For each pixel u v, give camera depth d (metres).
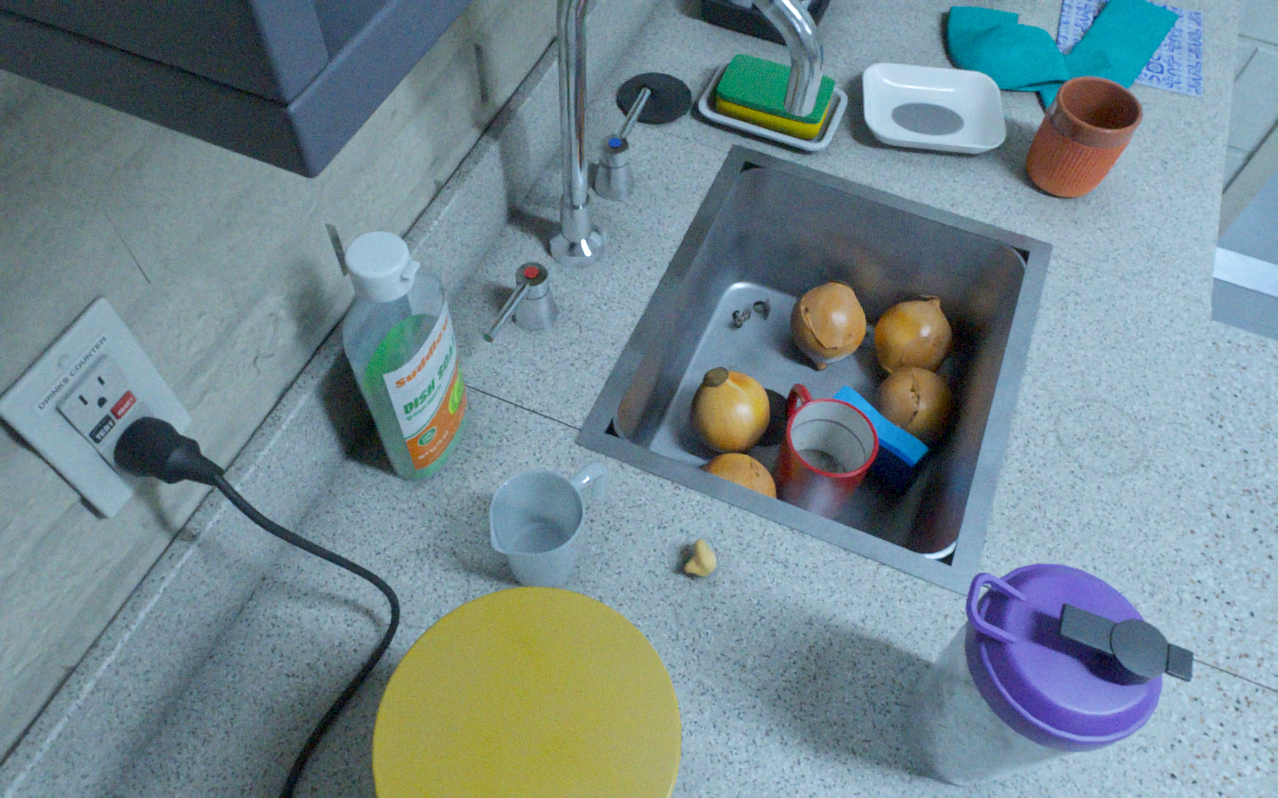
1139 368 0.790
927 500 0.862
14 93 0.376
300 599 0.653
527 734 0.401
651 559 0.679
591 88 0.934
